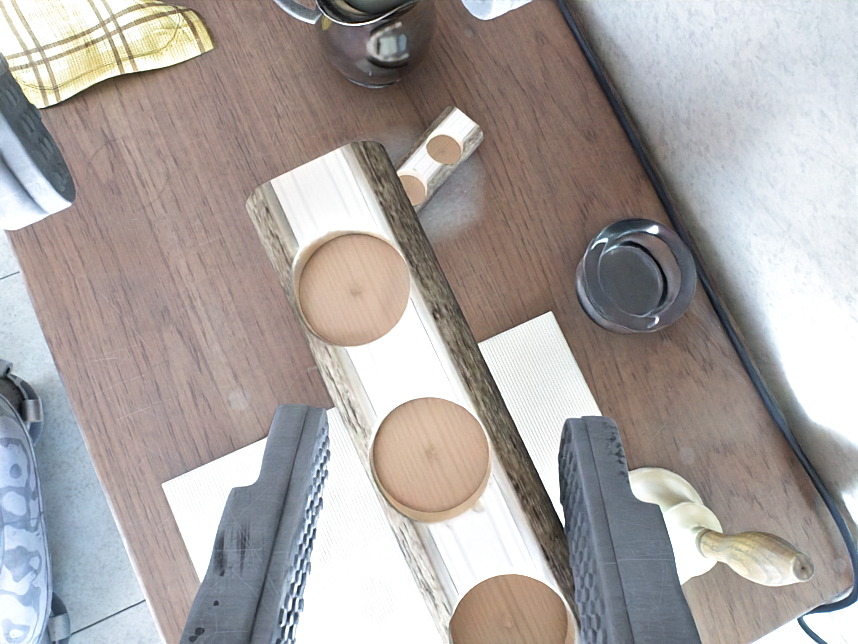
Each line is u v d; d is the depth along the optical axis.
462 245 0.525
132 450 0.475
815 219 0.440
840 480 0.520
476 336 0.514
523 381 0.507
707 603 0.497
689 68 0.493
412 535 0.151
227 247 0.506
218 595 0.119
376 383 0.153
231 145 0.520
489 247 0.527
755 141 0.461
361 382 0.153
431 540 0.150
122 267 0.496
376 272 0.165
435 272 0.159
